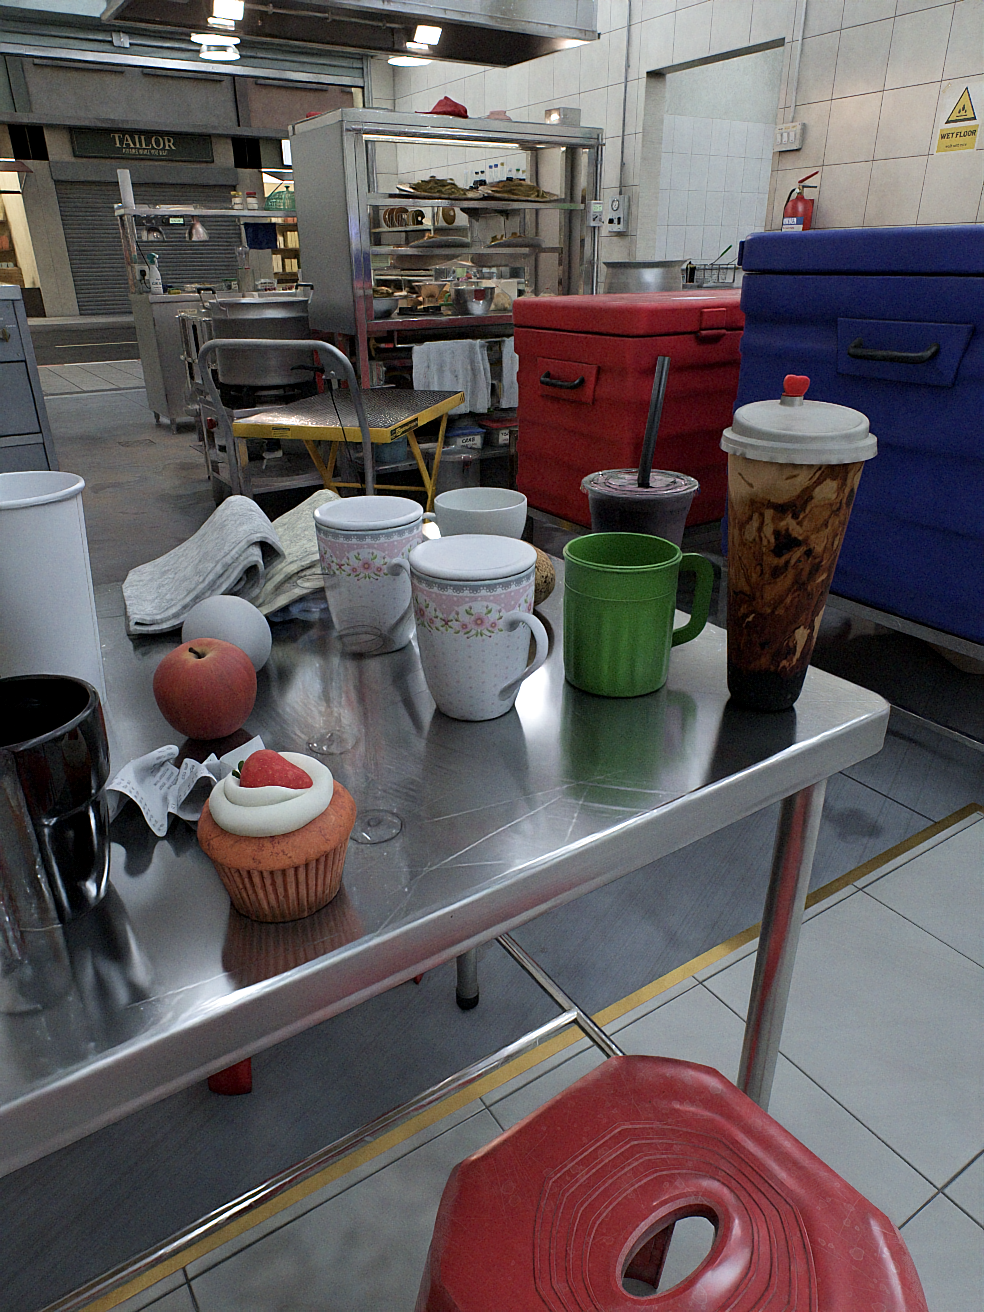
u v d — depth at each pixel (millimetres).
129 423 6126
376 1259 992
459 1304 542
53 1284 972
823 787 655
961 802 1801
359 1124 1147
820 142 4653
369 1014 1314
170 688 543
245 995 379
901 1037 1264
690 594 2920
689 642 716
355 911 426
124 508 4021
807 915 1499
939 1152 1103
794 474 515
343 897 435
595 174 3821
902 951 1420
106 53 6721
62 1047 354
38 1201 1058
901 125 4279
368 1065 1231
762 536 542
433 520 883
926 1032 1272
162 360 5474
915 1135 1124
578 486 2754
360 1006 1328
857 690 634
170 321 5422
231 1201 844
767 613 564
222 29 4024
